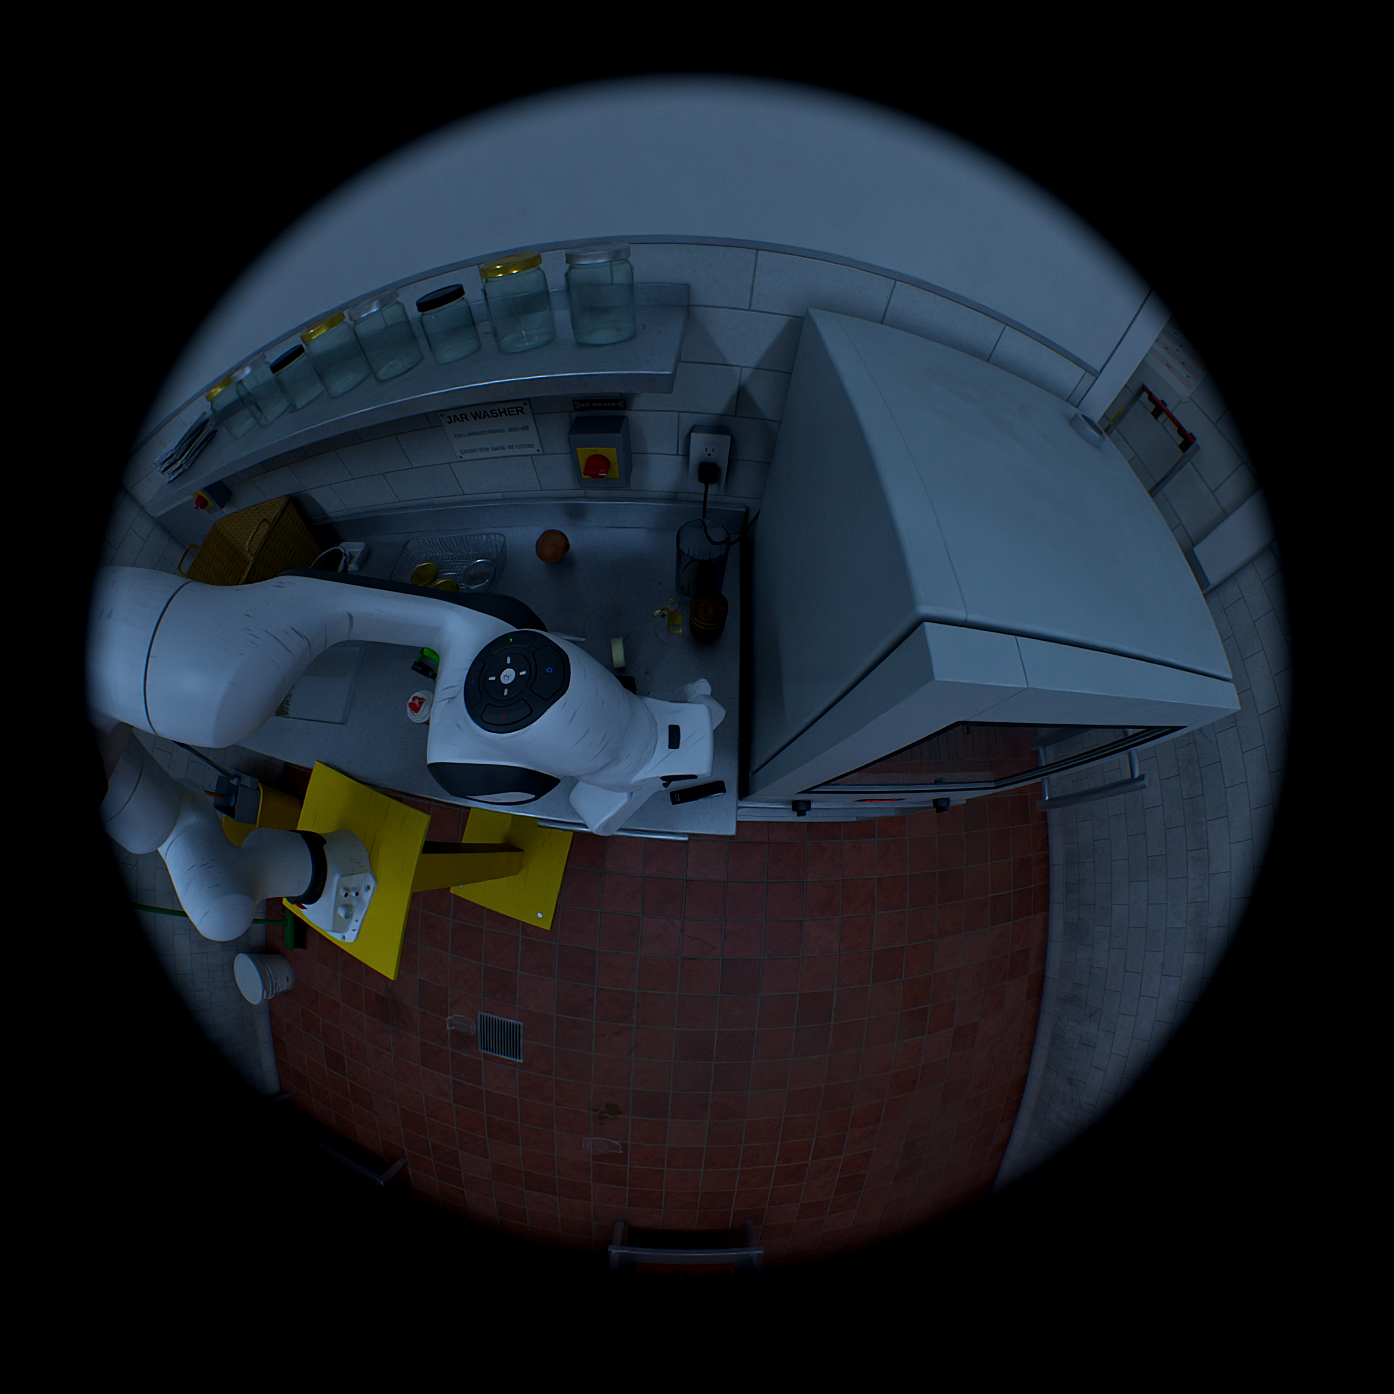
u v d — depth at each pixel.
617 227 0.324
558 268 0.374
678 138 0.203
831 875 1.437
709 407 0.612
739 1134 0.981
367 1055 0.966
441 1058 1.034
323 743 0.668
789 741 0.494
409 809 0.613
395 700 0.715
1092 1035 0.753
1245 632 0.517
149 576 0.101
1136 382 0.772
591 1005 1.211
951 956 1.283
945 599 0.211
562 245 0.339
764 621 0.694
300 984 1.038
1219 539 0.573
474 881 1.028
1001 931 1.310
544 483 0.787
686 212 0.305
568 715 0.231
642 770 0.332
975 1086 0.991
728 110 0.162
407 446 0.652
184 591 0.122
